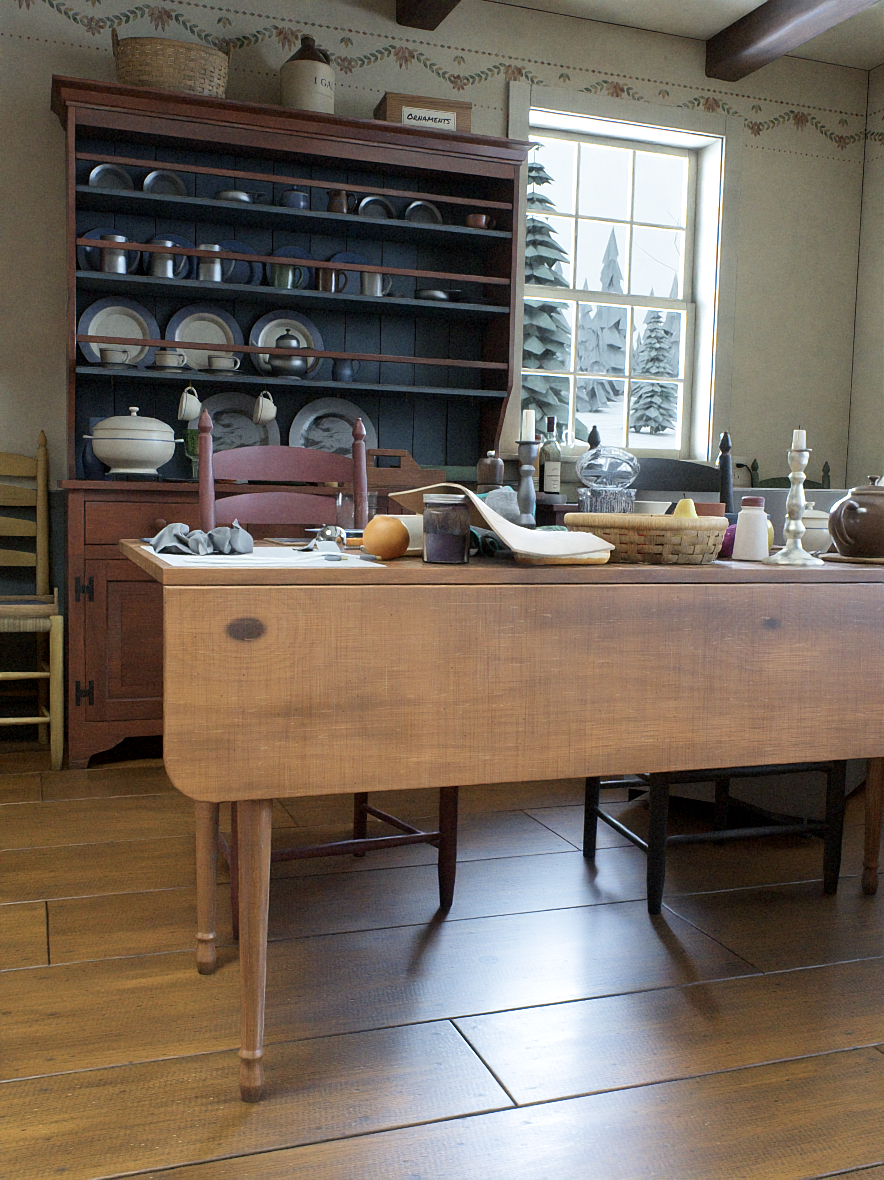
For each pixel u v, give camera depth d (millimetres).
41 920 2238
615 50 4319
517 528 1669
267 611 1479
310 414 4012
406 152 3803
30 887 2418
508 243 3991
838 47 4477
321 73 3729
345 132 3713
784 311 4675
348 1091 1633
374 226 3842
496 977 2029
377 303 3855
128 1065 1693
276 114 3621
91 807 3024
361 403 4091
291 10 3900
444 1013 1885
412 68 4060
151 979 1986
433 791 3272
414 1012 1886
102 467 3641
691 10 4172
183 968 2034
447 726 1573
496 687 1595
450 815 2339
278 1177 1426
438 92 4101
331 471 2628
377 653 1533
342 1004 1908
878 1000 1975
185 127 3558
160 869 2552
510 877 2556
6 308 3681
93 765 3474
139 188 3770
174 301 3840
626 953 2149
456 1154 1485
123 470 3500
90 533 3374
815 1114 1604
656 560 1794
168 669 1440
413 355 4140
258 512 2556
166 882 2470
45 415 3749
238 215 3736
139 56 3519
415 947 2152
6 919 2239
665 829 2334
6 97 3625
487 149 3880
